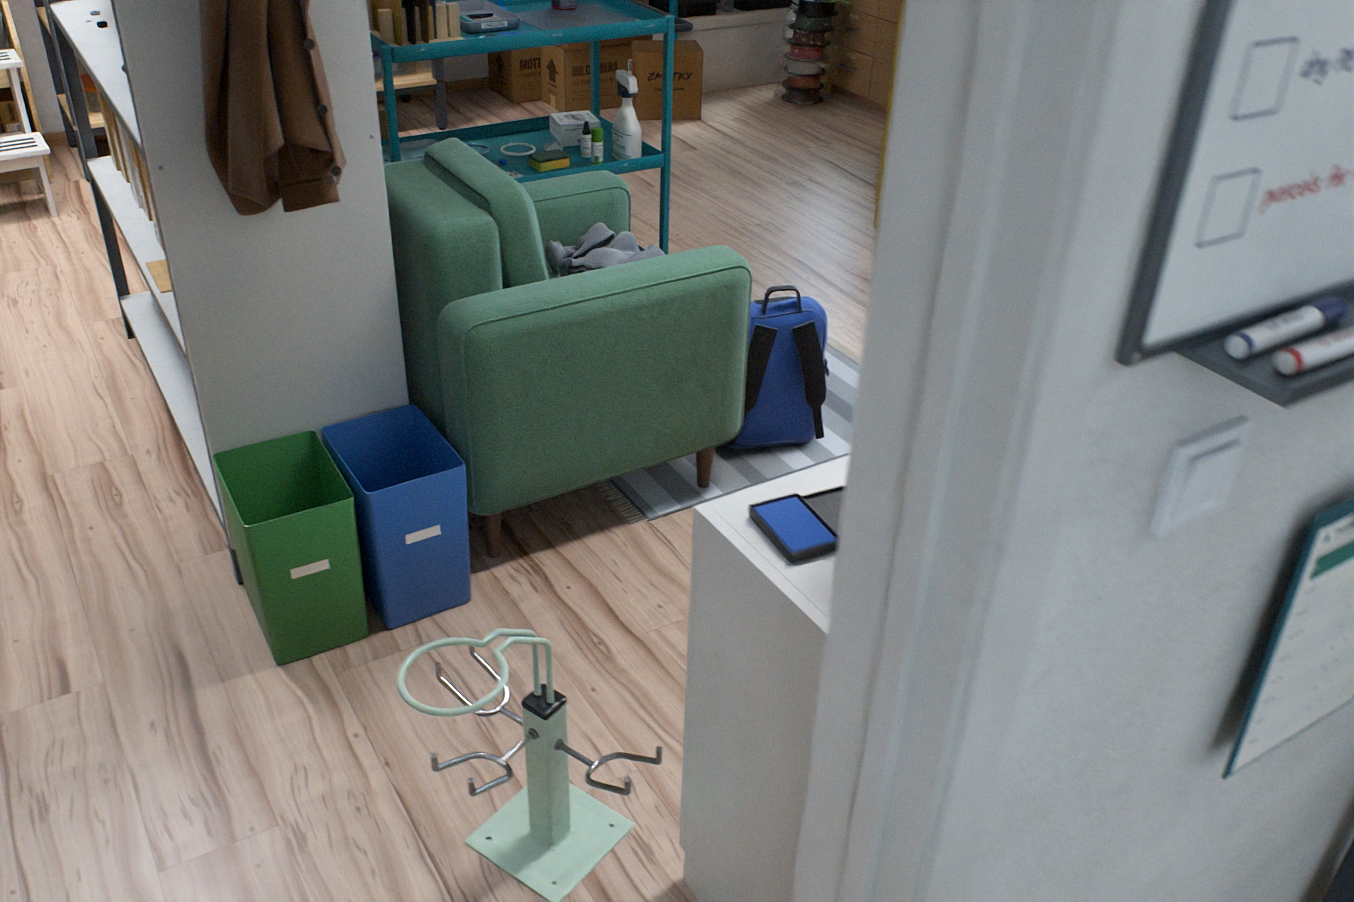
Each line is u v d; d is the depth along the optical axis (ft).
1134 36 2.014
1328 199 2.616
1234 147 2.334
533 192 9.076
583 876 6.138
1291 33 2.256
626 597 8.080
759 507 4.856
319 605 7.309
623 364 7.943
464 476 7.421
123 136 8.919
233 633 7.637
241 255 6.932
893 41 17.114
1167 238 2.341
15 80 13.091
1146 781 3.779
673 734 7.025
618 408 8.117
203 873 6.082
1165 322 2.501
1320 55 2.341
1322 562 3.449
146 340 10.155
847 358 11.091
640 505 8.969
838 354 11.153
